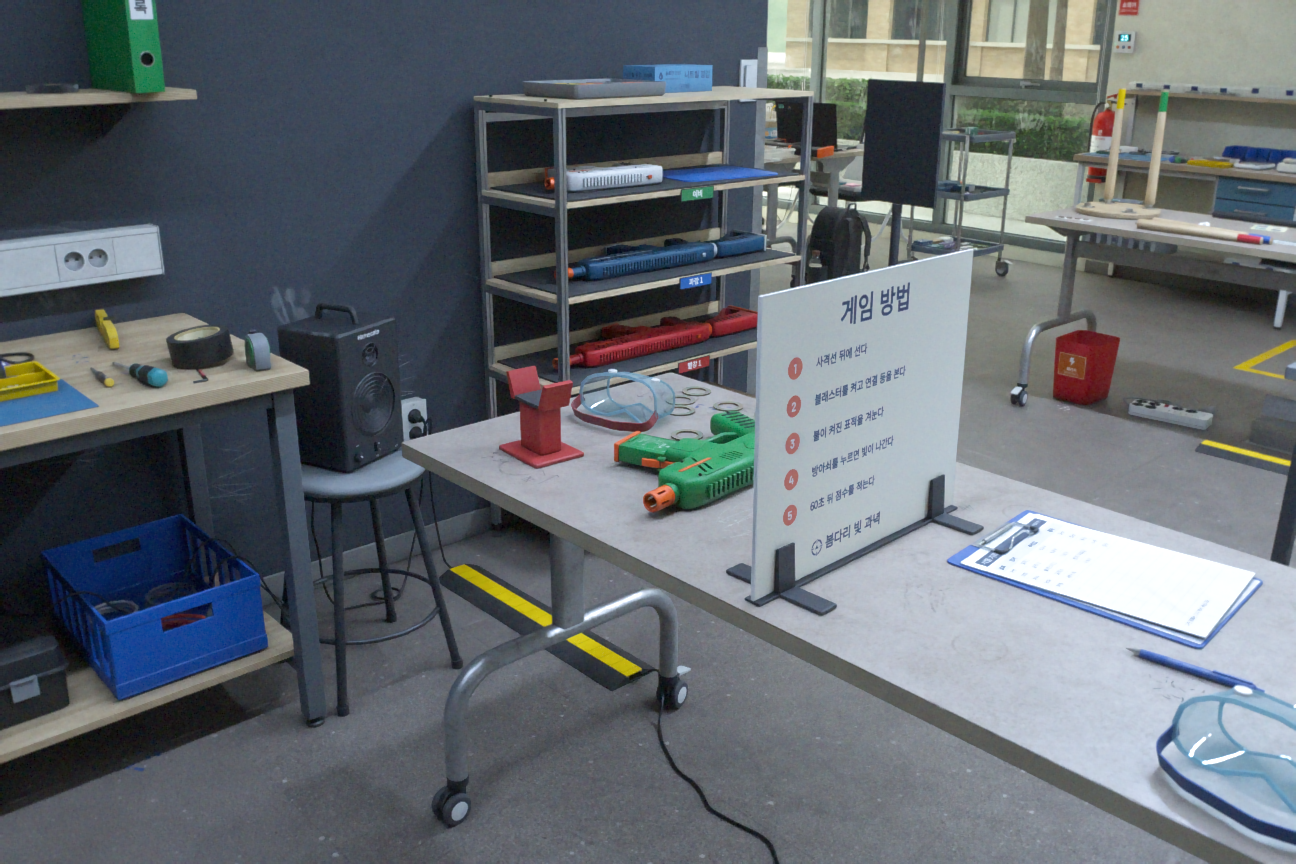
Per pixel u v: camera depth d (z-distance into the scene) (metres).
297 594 2.211
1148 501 3.475
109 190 2.322
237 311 2.577
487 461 1.758
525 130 2.987
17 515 2.357
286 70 2.512
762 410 1.257
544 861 1.954
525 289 2.855
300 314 2.685
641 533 1.514
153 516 2.562
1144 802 0.988
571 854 1.972
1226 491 3.554
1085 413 4.273
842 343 1.332
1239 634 1.266
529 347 3.124
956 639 1.256
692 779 2.164
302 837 2.003
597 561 3.061
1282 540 2.336
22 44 2.144
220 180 2.474
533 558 3.075
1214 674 1.170
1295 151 5.741
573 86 2.687
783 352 1.259
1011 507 1.604
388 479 2.288
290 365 2.102
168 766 2.190
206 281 2.510
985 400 4.412
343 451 2.269
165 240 2.426
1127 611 1.301
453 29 2.768
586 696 2.443
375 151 2.710
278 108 2.522
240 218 2.527
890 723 2.354
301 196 2.612
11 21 2.121
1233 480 3.642
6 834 1.991
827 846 1.996
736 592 1.358
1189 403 4.400
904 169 2.925
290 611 2.247
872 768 2.209
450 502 3.128
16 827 2.010
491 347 3.032
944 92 2.795
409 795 2.119
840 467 1.388
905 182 2.932
